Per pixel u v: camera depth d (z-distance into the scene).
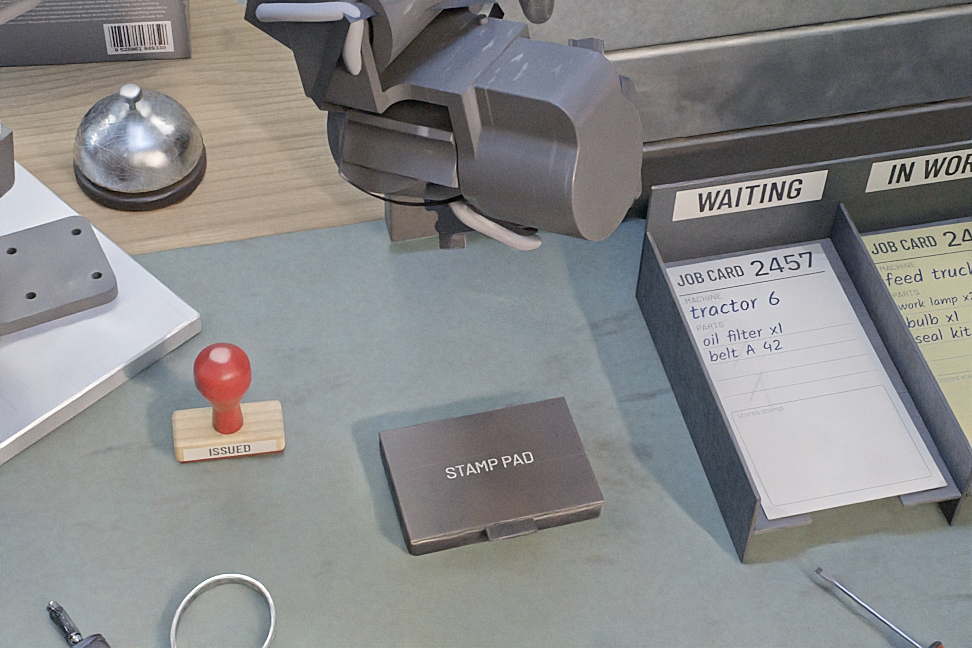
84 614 0.957
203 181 1.181
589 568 0.990
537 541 1.000
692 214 1.081
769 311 1.082
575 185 0.679
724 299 1.086
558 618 0.967
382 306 1.114
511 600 0.974
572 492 1.003
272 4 0.675
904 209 1.125
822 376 1.049
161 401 1.056
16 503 1.004
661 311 1.075
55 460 1.024
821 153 1.169
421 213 1.121
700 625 0.968
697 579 0.988
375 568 0.984
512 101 0.678
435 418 1.056
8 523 0.994
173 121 1.153
